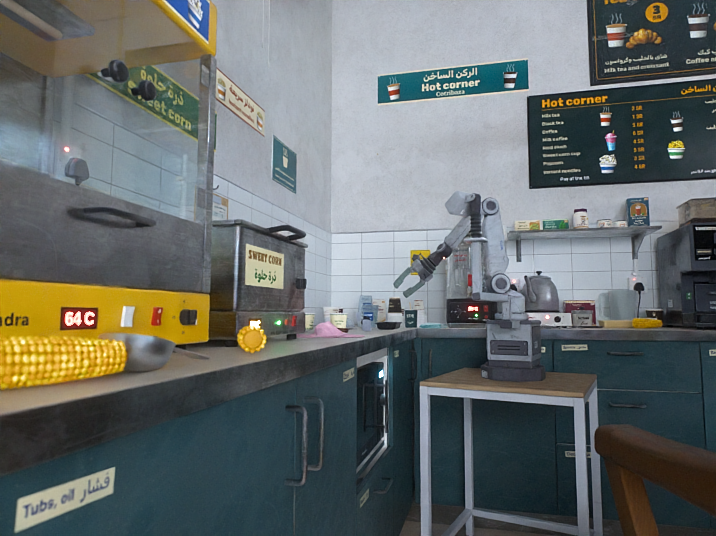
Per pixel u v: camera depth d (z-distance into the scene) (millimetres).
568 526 1997
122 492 501
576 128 2850
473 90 3028
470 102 3029
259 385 732
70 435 401
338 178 3184
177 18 858
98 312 669
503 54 3008
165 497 567
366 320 2000
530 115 2916
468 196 1556
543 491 2206
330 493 1147
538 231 2613
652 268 2712
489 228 1927
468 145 3010
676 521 2078
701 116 2705
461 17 3089
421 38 3137
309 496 1015
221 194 1854
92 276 664
